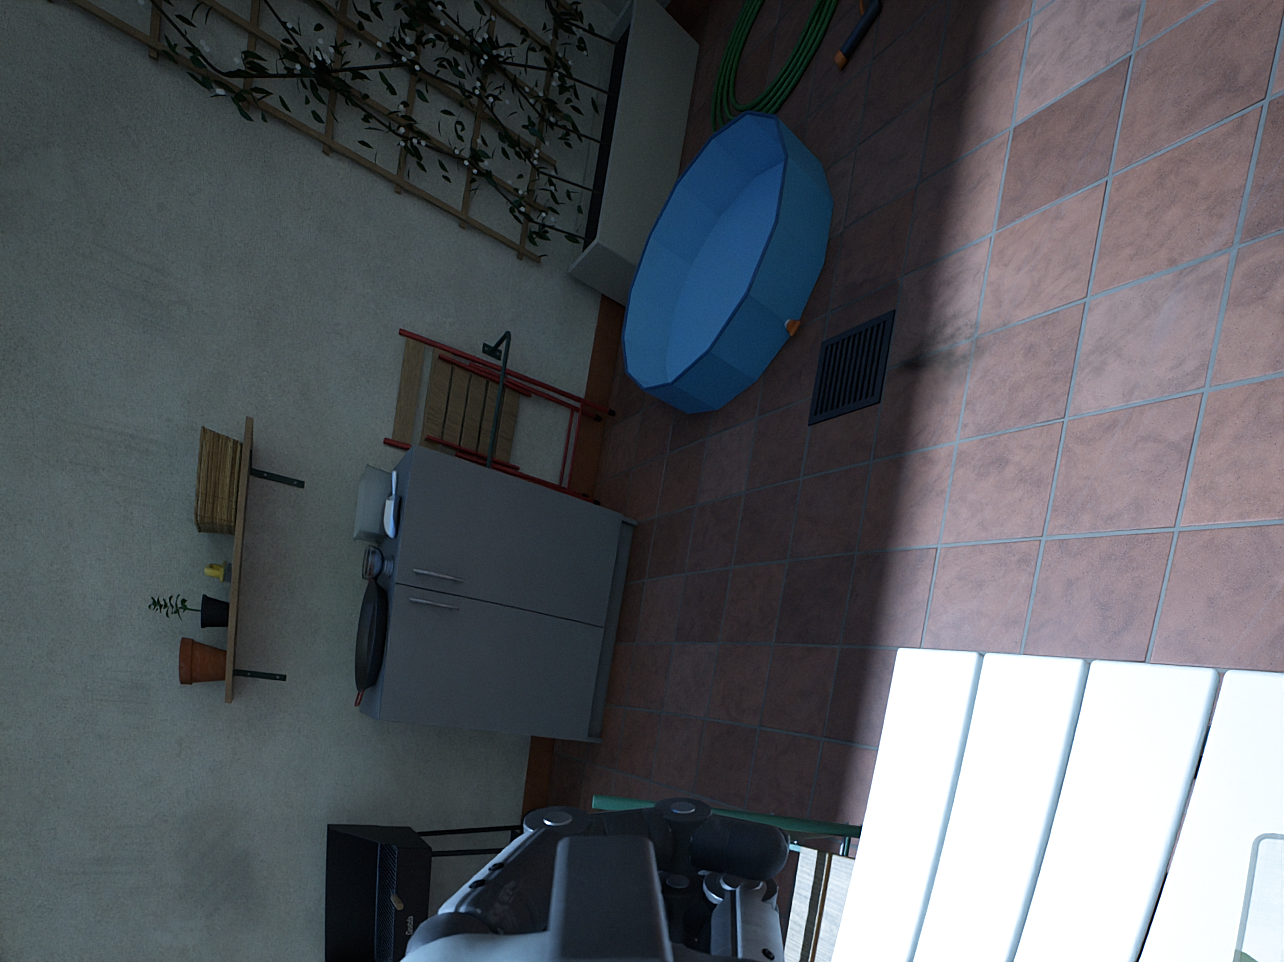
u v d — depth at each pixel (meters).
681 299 2.045
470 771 2.640
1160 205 0.893
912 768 0.606
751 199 1.732
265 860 2.229
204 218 1.545
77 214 1.386
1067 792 0.483
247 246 1.628
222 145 1.509
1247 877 0.377
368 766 2.375
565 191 2.099
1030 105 1.049
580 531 2.149
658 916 0.076
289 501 1.933
